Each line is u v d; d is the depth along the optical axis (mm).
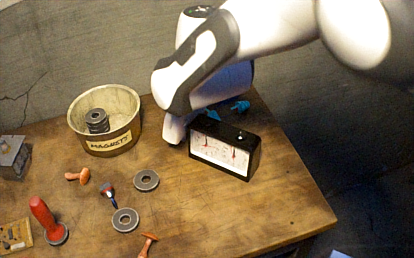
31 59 784
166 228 676
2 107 841
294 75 1083
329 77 1134
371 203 1670
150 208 710
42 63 803
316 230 661
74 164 798
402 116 1448
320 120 1275
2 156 720
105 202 722
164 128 737
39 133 878
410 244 1463
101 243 654
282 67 1047
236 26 401
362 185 1753
